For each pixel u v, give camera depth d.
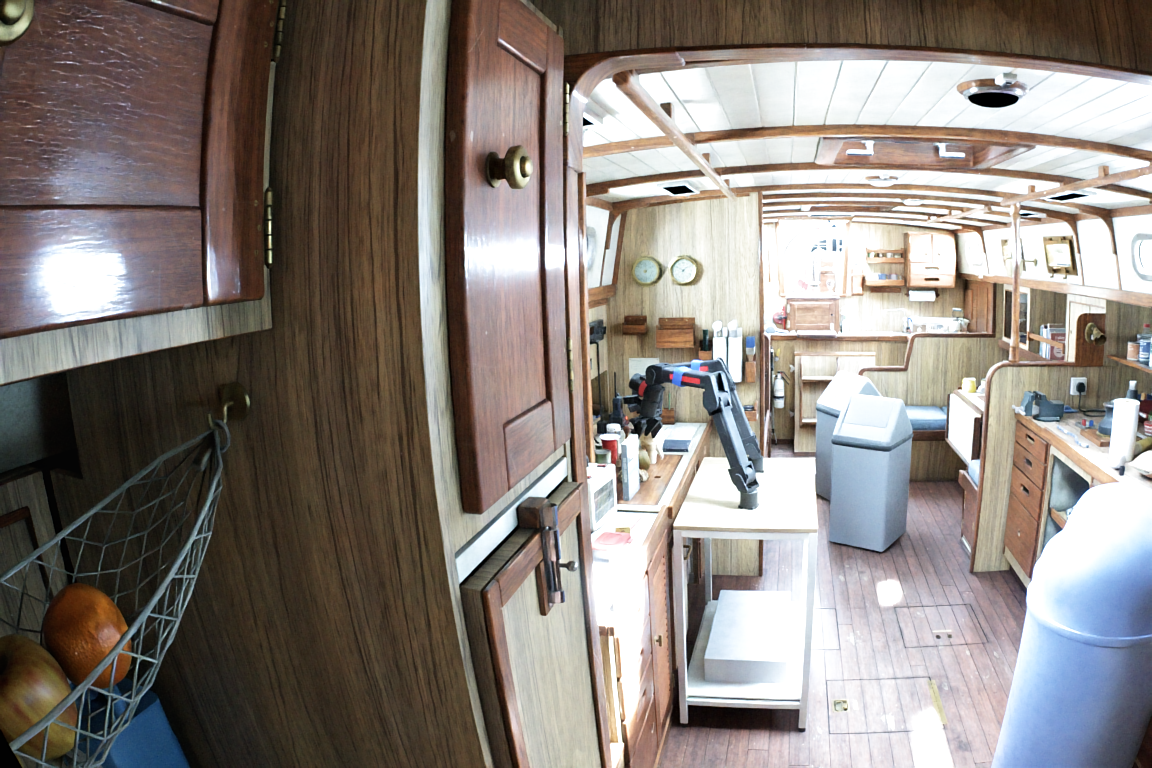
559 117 0.638
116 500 0.492
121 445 0.480
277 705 0.495
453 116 0.440
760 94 1.288
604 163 2.001
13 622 0.431
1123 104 1.133
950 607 3.053
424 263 0.423
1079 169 2.014
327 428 0.442
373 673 0.470
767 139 1.820
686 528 2.147
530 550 0.555
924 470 4.932
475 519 0.501
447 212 0.450
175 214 0.313
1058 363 3.199
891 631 2.885
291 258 0.428
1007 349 4.882
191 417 0.460
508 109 0.527
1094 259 3.160
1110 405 2.571
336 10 0.400
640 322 3.422
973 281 5.826
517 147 0.479
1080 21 0.611
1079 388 3.155
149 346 0.313
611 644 1.524
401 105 0.404
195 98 0.322
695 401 3.451
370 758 0.488
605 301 3.381
